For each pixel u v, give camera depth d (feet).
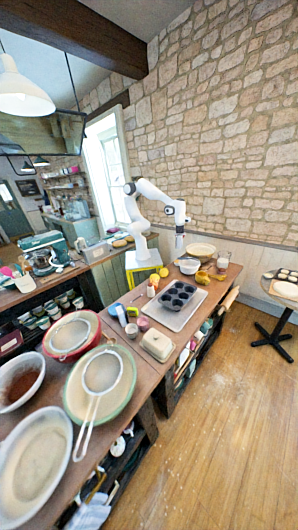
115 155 10.655
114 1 4.121
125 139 7.873
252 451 3.565
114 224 13.890
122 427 1.872
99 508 1.901
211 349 5.649
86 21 4.254
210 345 5.454
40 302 4.805
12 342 4.784
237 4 3.900
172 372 3.020
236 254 6.586
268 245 5.561
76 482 1.544
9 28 3.675
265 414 4.066
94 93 8.012
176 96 5.658
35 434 1.782
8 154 5.343
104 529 2.937
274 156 4.660
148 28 4.990
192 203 7.092
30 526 1.367
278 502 3.005
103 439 1.781
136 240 4.949
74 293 6.462
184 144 6.179
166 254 9.518
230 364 5.165
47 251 5.397
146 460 3.598
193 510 3.017
